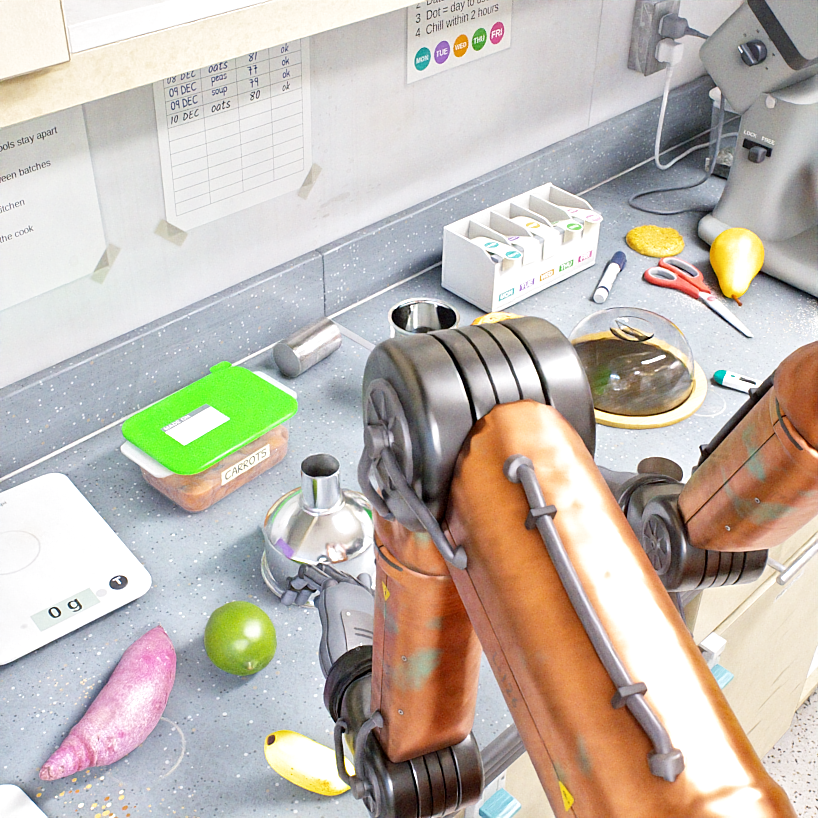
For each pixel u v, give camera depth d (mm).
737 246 1565
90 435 1303
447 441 504
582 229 1579
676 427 1339
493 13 1525
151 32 791
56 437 1272
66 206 1179
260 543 1170
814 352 606
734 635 1441
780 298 1579
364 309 1538
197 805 923
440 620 629
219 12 825
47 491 1202
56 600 1077
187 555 1154
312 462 1093
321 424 1332
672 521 772
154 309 1327
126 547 1137
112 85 786
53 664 1038
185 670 1035
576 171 1794
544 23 1617
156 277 1309
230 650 995
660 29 1759
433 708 667
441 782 718
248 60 1266
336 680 799
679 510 773
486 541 483
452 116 1560
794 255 1603
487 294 1517
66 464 1266
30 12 701
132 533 1179
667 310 1549
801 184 1634
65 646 1055
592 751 424
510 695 479
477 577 492
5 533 1150
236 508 1212
